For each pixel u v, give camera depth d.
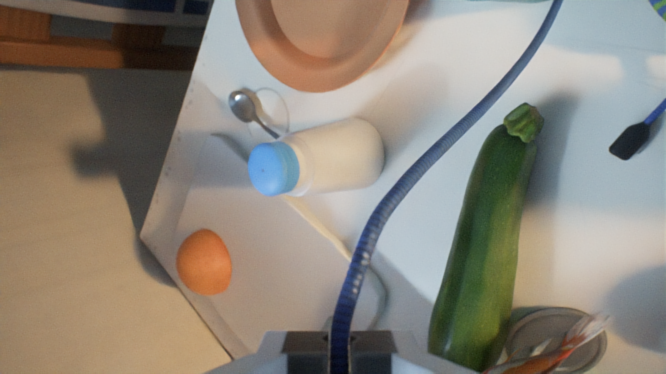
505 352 0.386
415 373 0.098
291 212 0.485
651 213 0.315
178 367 0.567
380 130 0.423
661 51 0.301
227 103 0.536
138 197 0.752
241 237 0.536
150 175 0.802
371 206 0.441
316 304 0.483
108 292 0.605
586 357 0.346
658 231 0.314
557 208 0.347
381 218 0.125
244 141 0.529
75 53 0.724
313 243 0.474
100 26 1.130
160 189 0.636
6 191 0.664
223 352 0.605
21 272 0.583
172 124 0.943
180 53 0.846
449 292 0.355
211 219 0.563
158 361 0.563
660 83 0.303
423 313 0.425
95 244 0.653
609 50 0.315
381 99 0.418
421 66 0.392
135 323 0.588
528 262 0.364
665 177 0.308
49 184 0.702
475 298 0.343
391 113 0.414
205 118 0.562
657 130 0.307
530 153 0.328
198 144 0.576
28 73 0.883
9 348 0.515
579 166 0.334
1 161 0.701
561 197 0.344
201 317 0.630
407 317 0.435
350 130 0.405
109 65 0.770
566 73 0.331
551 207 0.349
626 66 0.311
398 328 0.443
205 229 0.567
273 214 0.501
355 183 0.412
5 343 0.518
